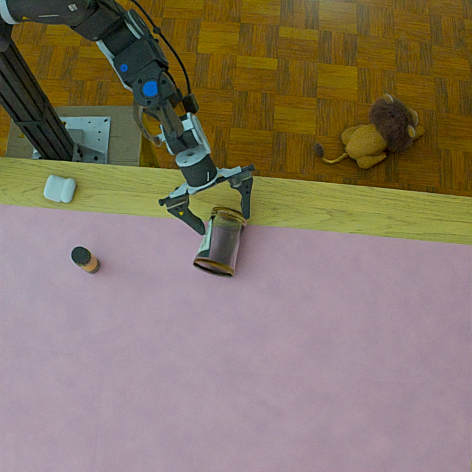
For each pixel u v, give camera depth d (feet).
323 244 3.434
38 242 3.433
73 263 3.398
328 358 3.249
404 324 3.301
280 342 3.275
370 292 3.354
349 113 6.421
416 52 6.662
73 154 4.334
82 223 3.467
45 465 3.073
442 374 3.218
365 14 6.807
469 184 6.193
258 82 6.524
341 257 3.412
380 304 3.334
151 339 3.278
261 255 3.415
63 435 3.122
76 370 3.225
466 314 3.315
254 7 6.819
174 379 3.215
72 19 2.431
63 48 6.660
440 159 6.274
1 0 2.247
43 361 3.237
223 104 6.443
